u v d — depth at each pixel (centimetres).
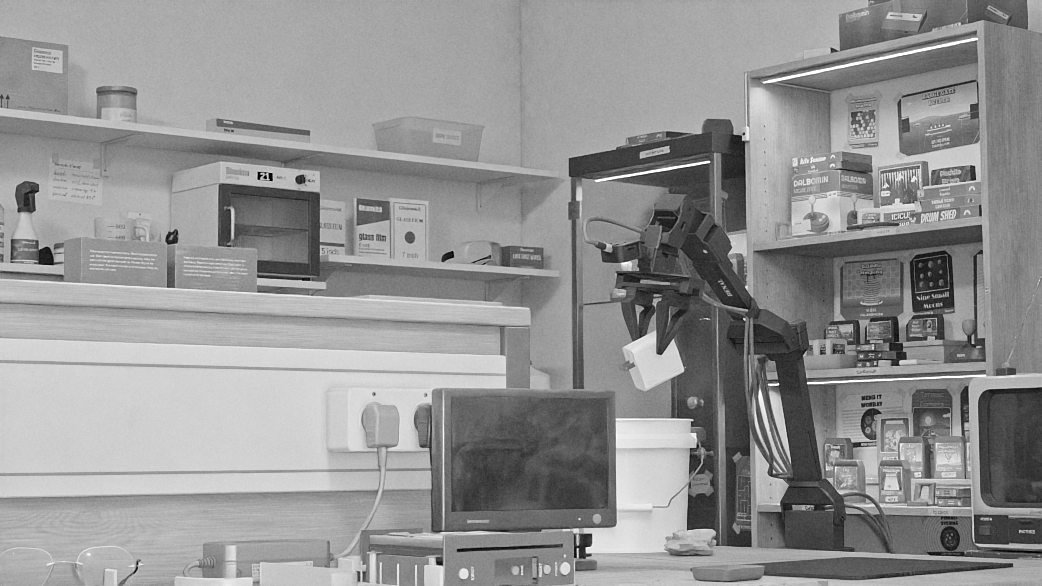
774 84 476.9
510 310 238.2
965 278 454.1
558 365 570.3
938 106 462.4
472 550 183.0
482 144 579.3
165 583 201.6
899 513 429.7
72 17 497.3
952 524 453.4
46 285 199.7
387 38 559.9
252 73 530.3
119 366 204.3
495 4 586.3
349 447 216.8
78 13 498.5
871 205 470.9
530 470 221.8
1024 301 420.4
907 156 469.2
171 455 207.4
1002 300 415.6
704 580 199.2
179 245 221.3
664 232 281.4
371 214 541.0
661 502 278.7
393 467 225.5
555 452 223.6
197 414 209.7
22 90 477.3
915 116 467.8
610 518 226.3
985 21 418.6
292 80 538.3
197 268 222.4
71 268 215.1
